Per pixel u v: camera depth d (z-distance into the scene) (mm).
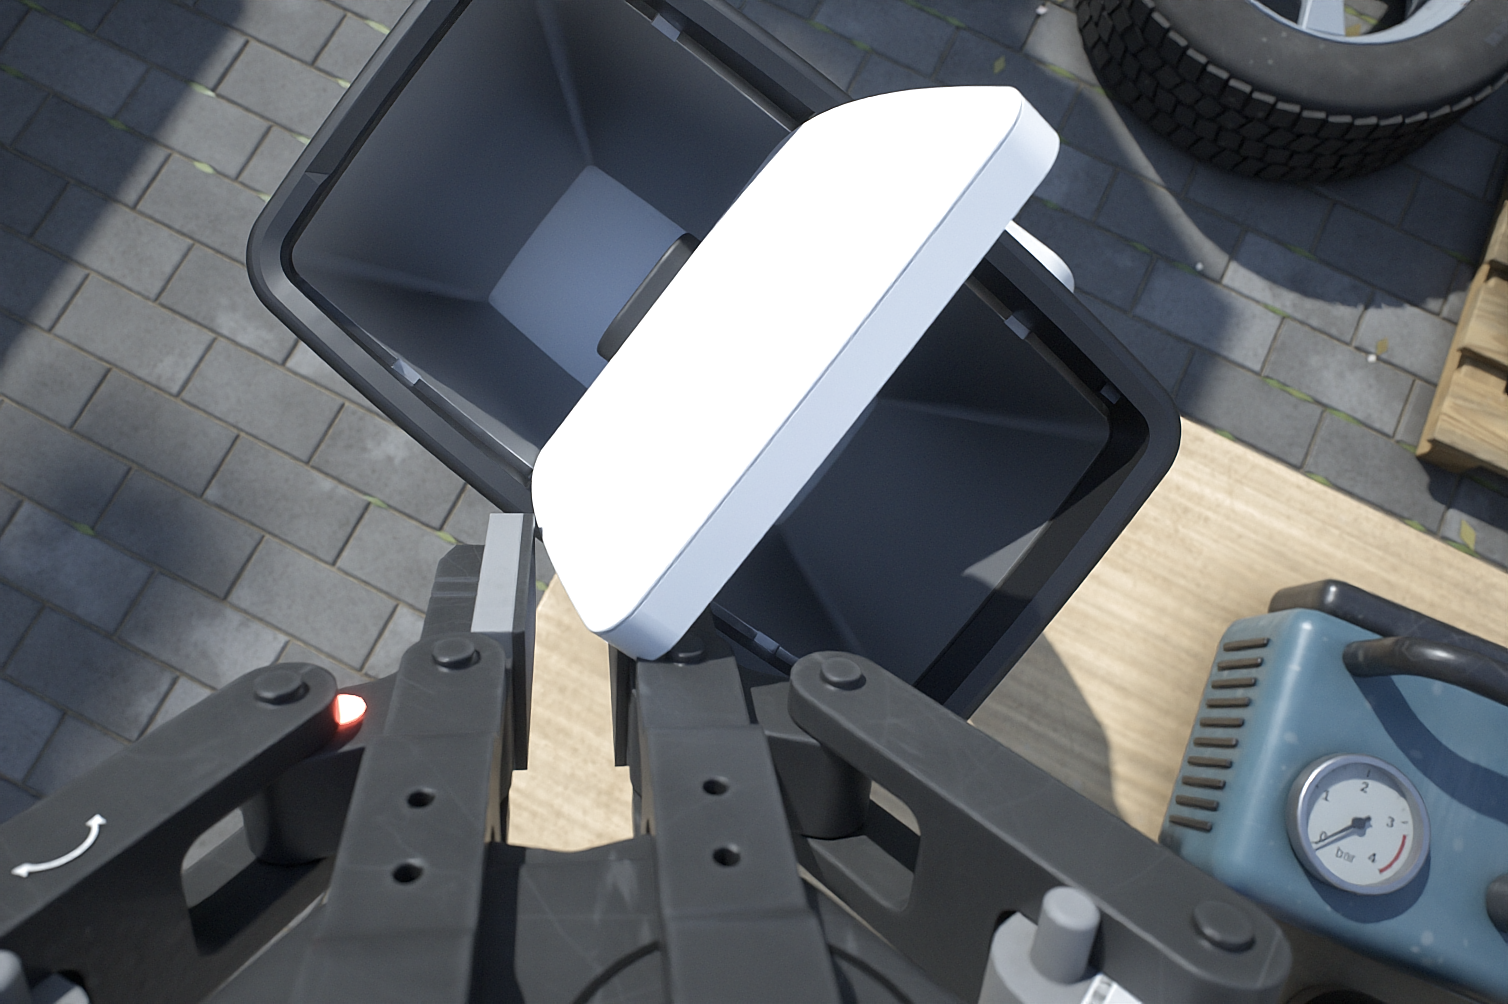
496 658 124
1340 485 1434
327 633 1341
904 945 118
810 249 142
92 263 1427
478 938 84
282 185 204
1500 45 1361
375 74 202
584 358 403
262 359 1414
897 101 150
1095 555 213
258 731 109
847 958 89
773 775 101
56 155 1456
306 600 1348
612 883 95
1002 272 202
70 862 92
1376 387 1464
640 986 85
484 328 338
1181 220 1504
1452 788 508
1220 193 1514
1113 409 227
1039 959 97
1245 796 509
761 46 195
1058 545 222
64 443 1377
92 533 1355
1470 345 1408
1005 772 112
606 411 179
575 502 158
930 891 113
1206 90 1388
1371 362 1471
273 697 113
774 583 300
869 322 119
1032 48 1550
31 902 87
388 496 1379
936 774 111
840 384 120
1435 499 1435
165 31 1501
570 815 580
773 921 82
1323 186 1523
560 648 598
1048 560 221
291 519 1368
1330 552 627
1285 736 511
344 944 78
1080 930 94
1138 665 609
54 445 1376
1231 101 1379
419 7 201
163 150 1465
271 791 113
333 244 230
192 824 100
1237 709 543
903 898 121
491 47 234
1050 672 607
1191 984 90
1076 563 213
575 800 582
